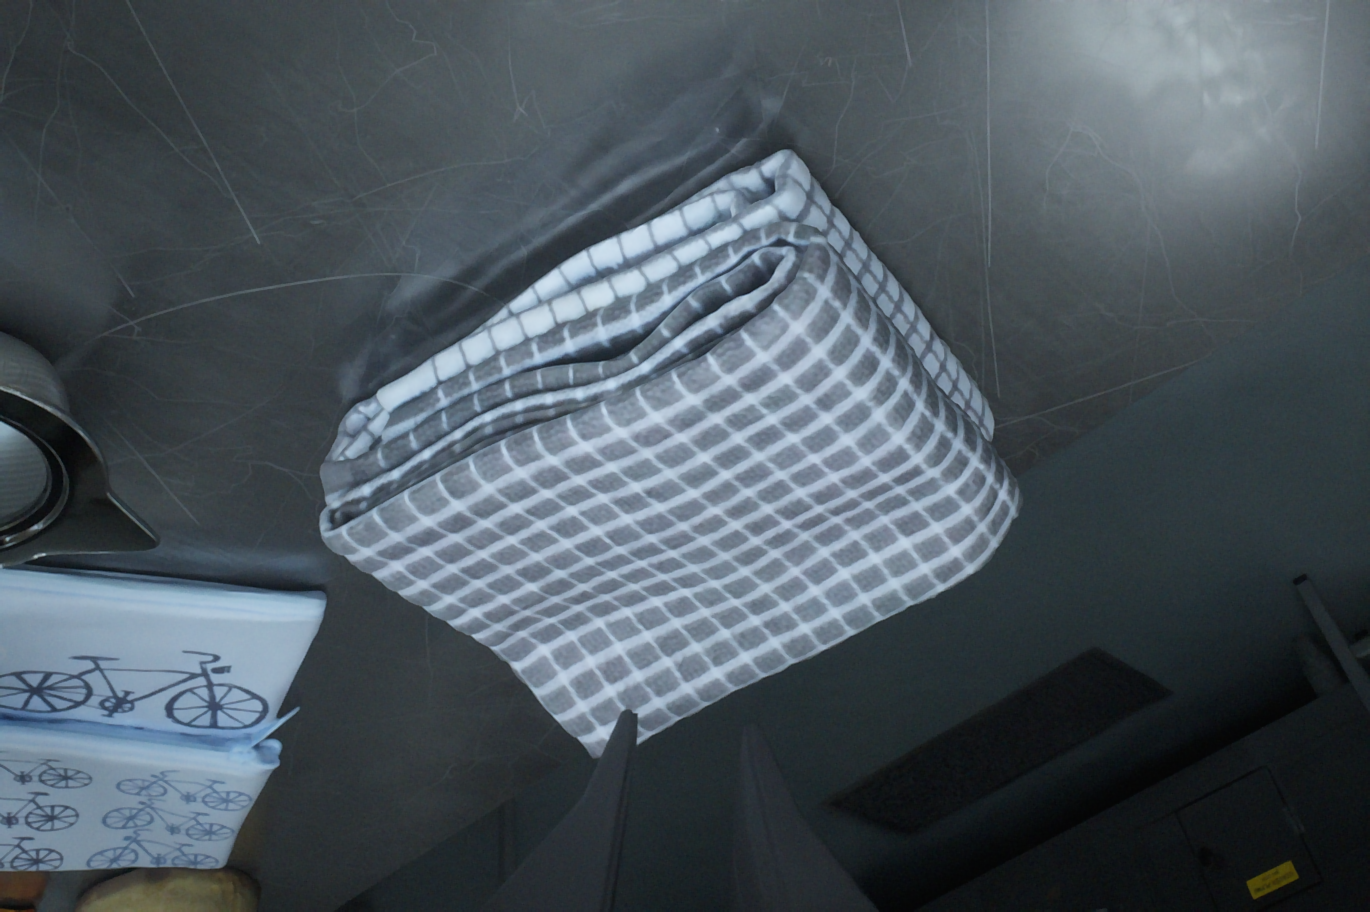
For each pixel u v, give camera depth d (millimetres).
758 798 185
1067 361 437
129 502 392
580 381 324
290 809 526
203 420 376
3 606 392
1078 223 394
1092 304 420
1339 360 1964
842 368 314
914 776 2610
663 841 2573
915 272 394
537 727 523
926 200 375
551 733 528
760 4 321
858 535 360
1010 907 2556
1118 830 2502
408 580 343
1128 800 2521
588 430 308
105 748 445
